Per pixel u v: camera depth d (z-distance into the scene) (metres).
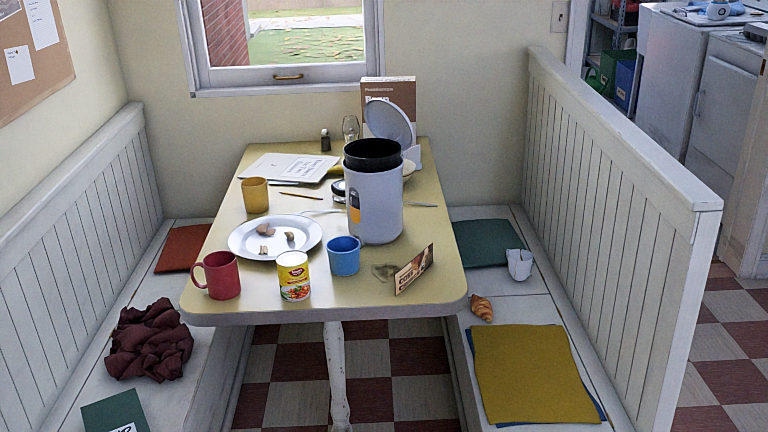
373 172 1.670
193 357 1.858
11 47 1.625
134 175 2.355
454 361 2.366
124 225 2.240
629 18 5.488
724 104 3.199
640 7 4.519
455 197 2.689
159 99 2.456
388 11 2.332
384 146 1.787
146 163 2.486
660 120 3.941
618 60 5.212
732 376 2.338
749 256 2.855
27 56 1.697
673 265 1.317
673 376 1.384
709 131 3.354
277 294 1.579
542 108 2.266
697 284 1.274
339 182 2.060
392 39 2.379
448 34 2.377
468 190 2.676
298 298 1.547
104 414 1.607
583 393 1.662
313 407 2.274
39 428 1.624
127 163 2.293
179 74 2.414
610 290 1.683
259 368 2.471
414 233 1.835
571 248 2.006
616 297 1.642
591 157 1.785
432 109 2.508
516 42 2.398
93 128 2.130
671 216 1.299
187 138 2.532
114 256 2.139
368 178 1.672
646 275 1.452
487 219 2.497
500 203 2.709
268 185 2.172
